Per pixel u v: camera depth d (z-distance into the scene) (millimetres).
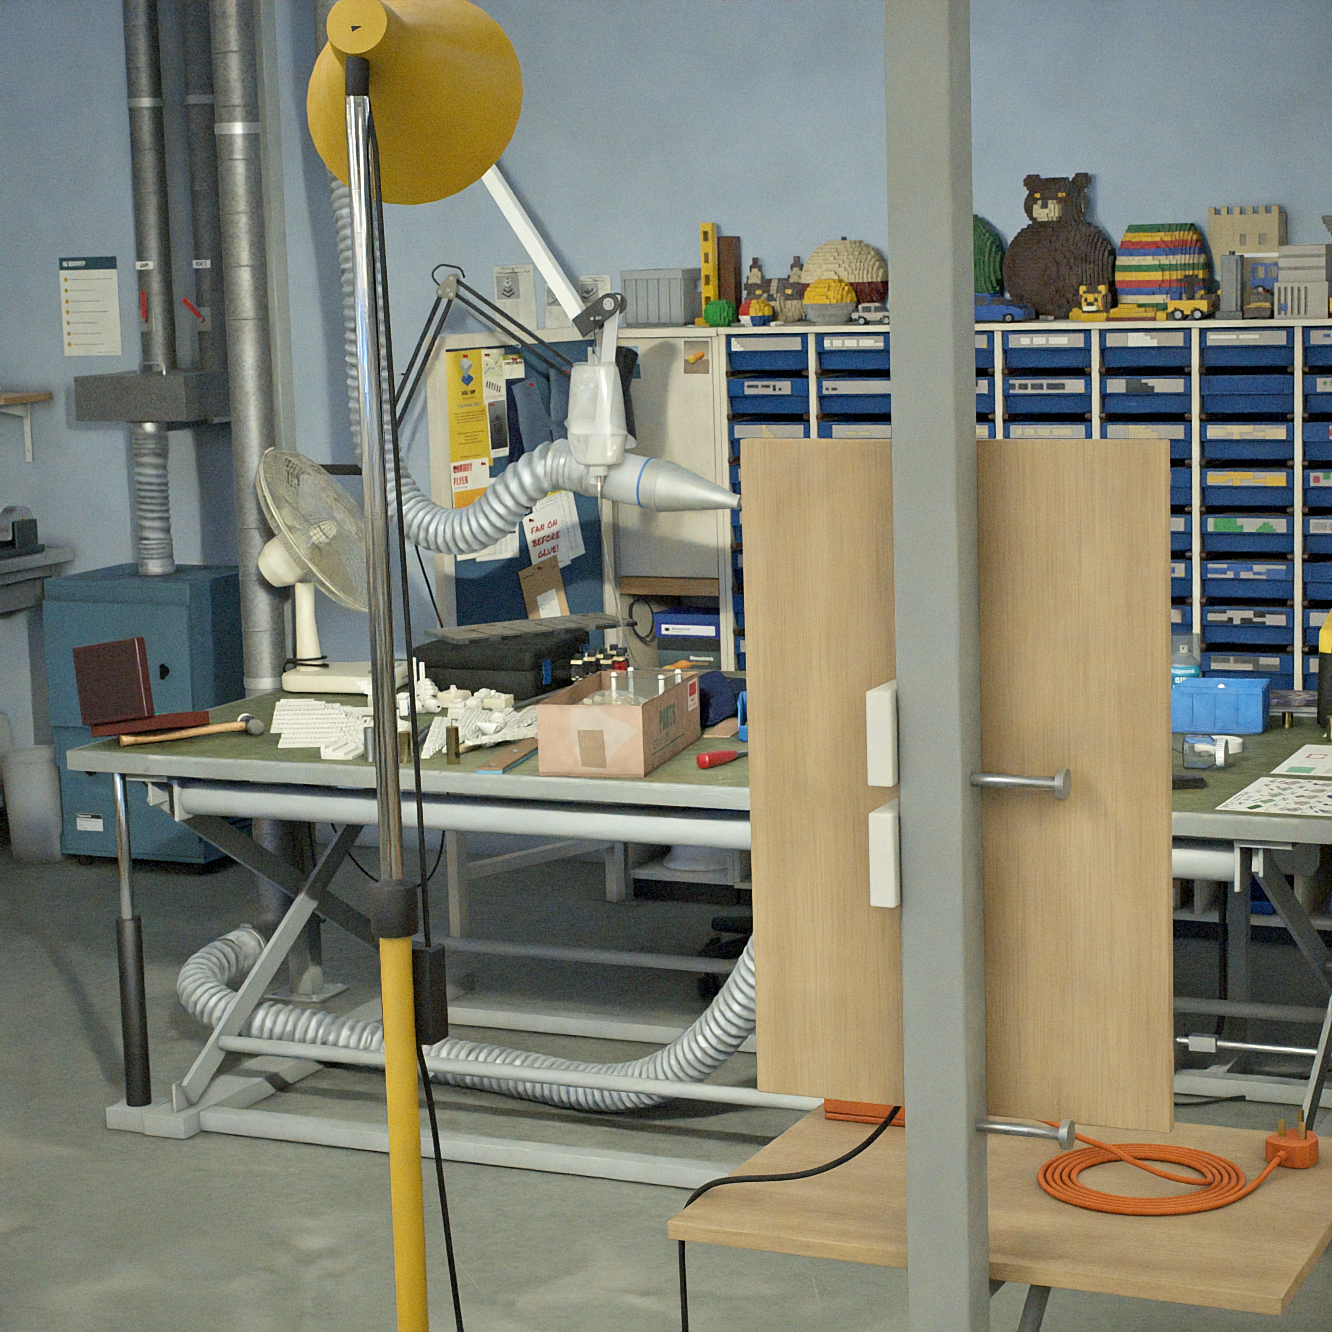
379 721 2921
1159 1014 2615
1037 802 2633
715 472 7708
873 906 2715
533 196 8260
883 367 7496
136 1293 5132
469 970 7293
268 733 6078
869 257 7699
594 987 7093
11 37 8906
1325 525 7065
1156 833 2592
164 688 8385
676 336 7681
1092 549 2578
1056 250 7391
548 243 8262
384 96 2900
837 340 7505
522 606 7638
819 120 7875
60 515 9091
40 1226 5497
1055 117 7607
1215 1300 2635
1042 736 2622
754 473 2700
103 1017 6959
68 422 9027
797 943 2753
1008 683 2628
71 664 8508
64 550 9037
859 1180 2960
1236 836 4966
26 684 9240
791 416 8012
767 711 2730
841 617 2686
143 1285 5170
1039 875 2643
